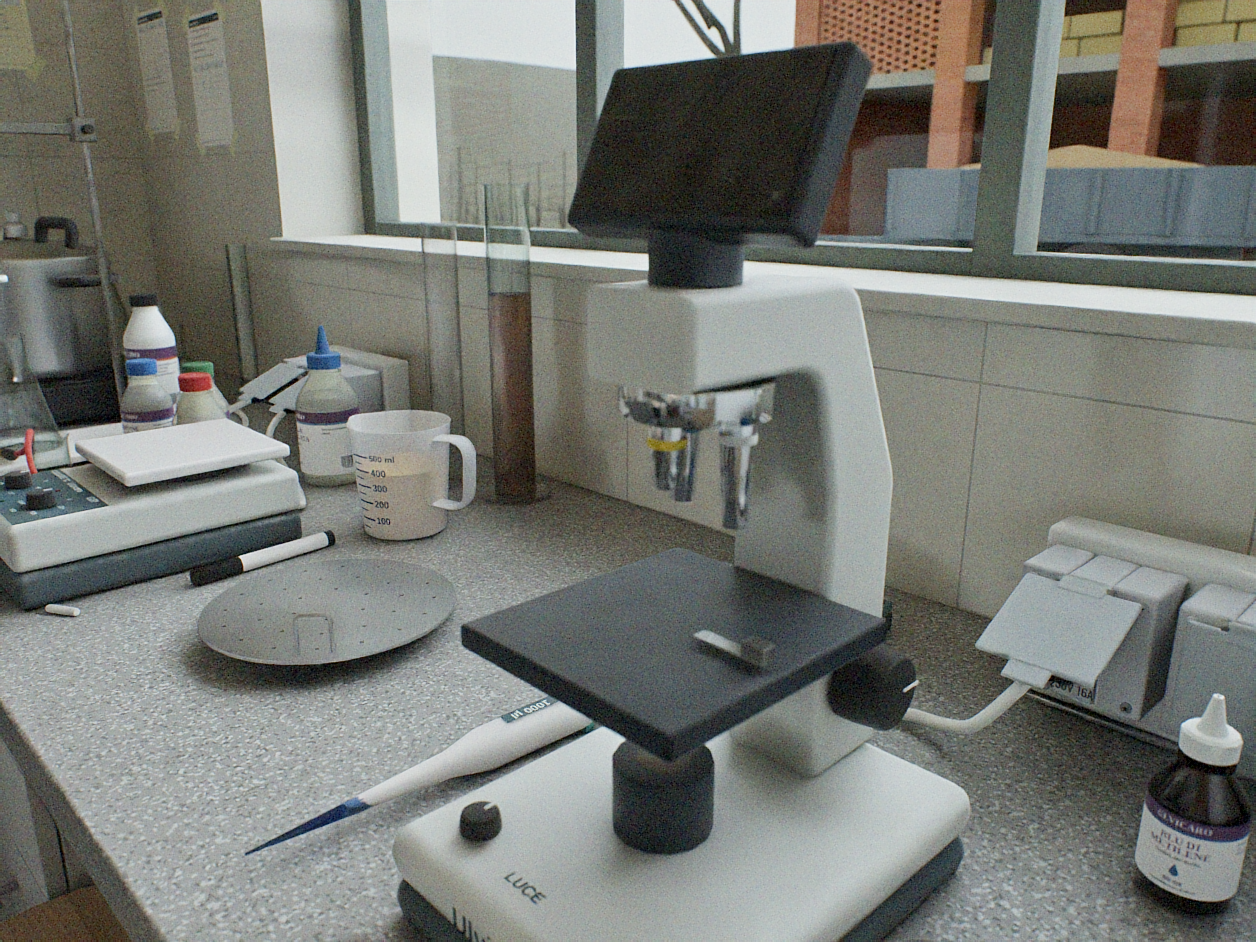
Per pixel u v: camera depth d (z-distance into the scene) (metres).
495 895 0.416
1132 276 0.810
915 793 0.485
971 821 0.544
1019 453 0.758
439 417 1.013
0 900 1.228
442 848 0.445
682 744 0.352
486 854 0.441
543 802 0.478
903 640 0.760
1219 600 0.551
